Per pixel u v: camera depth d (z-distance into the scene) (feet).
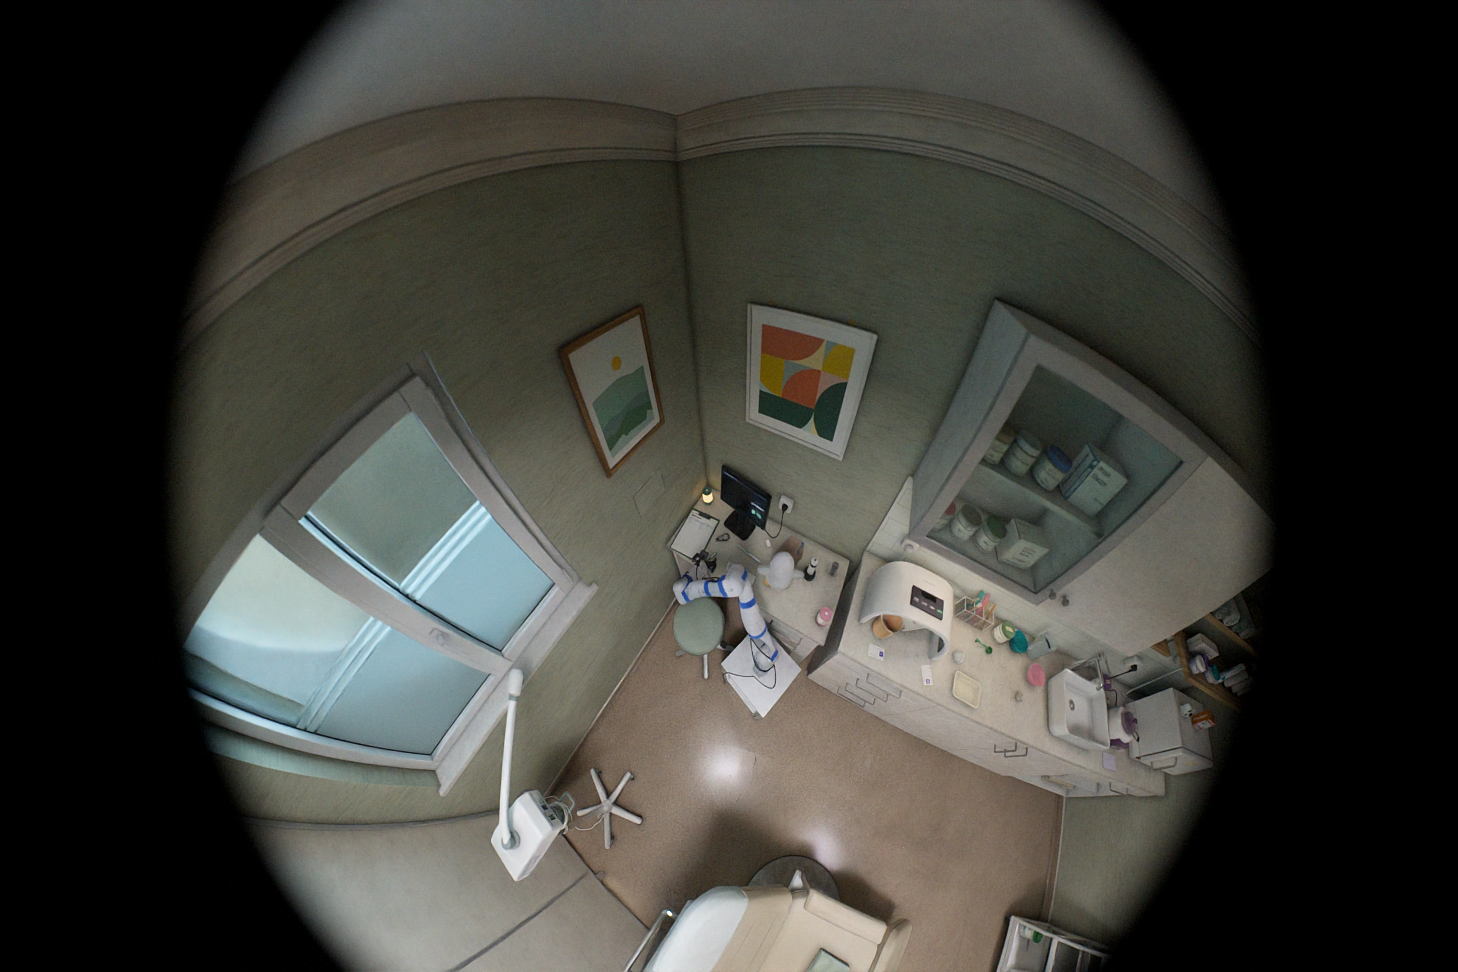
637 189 2.350
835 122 1.598
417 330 1.258
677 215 2.969
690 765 4.862
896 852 3.282
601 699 5.237
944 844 3.104
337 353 0.823
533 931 1.499
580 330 2.528
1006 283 1.600
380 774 1.298
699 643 5.030
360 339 0.932
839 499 4.475
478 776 2.509
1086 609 1.593
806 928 1.945
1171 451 0.640
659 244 2.943
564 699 4.056
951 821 3.355
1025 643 3.049
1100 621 1.498
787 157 2.051
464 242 1.310
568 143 1.530
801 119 1.700
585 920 2.142
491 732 2.679
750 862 3.594
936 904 2.375
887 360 2.779
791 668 4.525
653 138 2.102
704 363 4.438
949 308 2.067
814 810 4.125
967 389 2.134
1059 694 2.309
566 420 2.765
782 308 3.143
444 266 1.261
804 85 1.353
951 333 2.182
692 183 2.682
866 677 3.888
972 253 1.665
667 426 4.473
